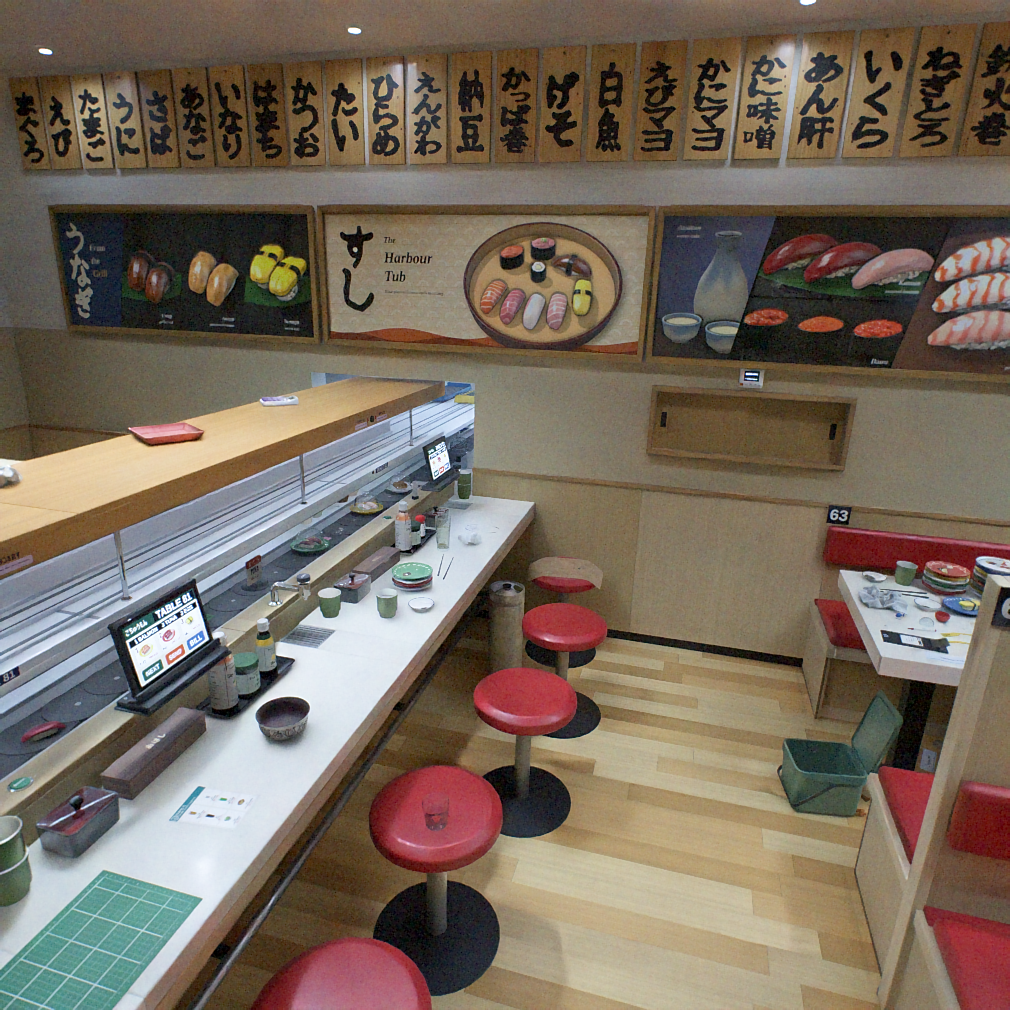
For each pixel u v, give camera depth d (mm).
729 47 2780
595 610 3660
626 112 2945
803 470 3192
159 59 3411
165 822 1421
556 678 2456
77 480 1767
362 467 2952
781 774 2617
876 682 2941
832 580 3284
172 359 3932
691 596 3495
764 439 3229
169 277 3770
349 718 1774
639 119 2940
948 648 2254
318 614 2315
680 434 3307
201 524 2222
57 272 3970
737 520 3322
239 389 3872
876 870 2033
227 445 2172
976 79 2602
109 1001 1068
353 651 2092
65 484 1731
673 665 3441
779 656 3471
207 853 1348
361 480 2746
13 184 3879
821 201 2866
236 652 1965
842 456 3102
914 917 1691
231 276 3669
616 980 1873
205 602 2221
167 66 3444
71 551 1953
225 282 3689
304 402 2950
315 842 2074
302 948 1937
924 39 2609
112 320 3949
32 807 1367
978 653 1481
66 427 4257
